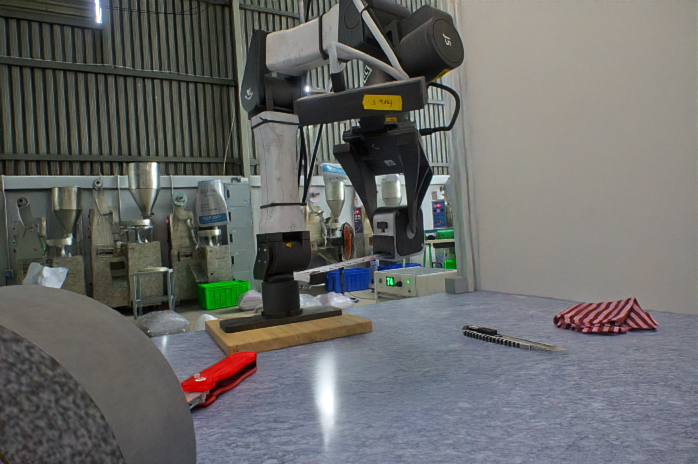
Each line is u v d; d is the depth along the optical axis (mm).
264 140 706
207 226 6329
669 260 672
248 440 343
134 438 141
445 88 498
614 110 734
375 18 475
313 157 685
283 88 705
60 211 5539
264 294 718
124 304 5972
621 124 725
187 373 534
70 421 133
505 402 381
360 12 481
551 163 850
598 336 570
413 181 478
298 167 744
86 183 6170
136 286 5734
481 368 476
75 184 6108
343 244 5503
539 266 890
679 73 645
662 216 677
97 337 157
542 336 589
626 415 340
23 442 133
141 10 6512
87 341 151
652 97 680
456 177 1054
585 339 560
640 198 705
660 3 663
